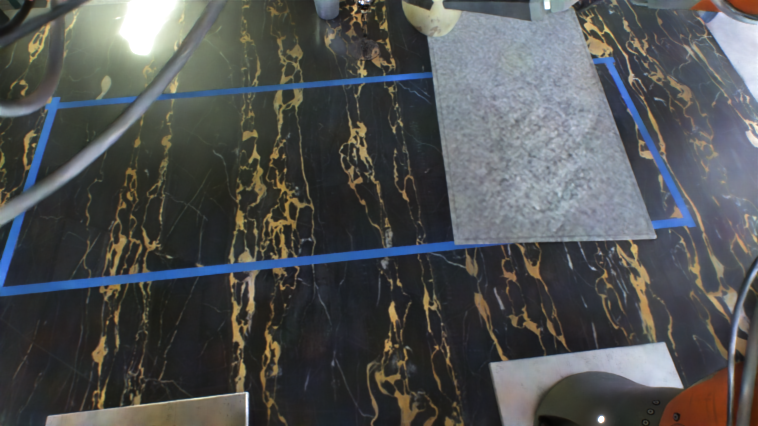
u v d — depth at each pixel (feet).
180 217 2.690
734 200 2.810
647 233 2.677
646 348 2.331
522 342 2.375
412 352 2.342
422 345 2.359
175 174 2.832
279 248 2.606
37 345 2.327
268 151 2.927
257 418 2.182
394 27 3.501
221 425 2.129
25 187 2.769
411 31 3.483
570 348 2.364
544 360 2.294
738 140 3.033
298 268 2.550
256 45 3.383
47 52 3.313
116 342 2.341
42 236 2.617
